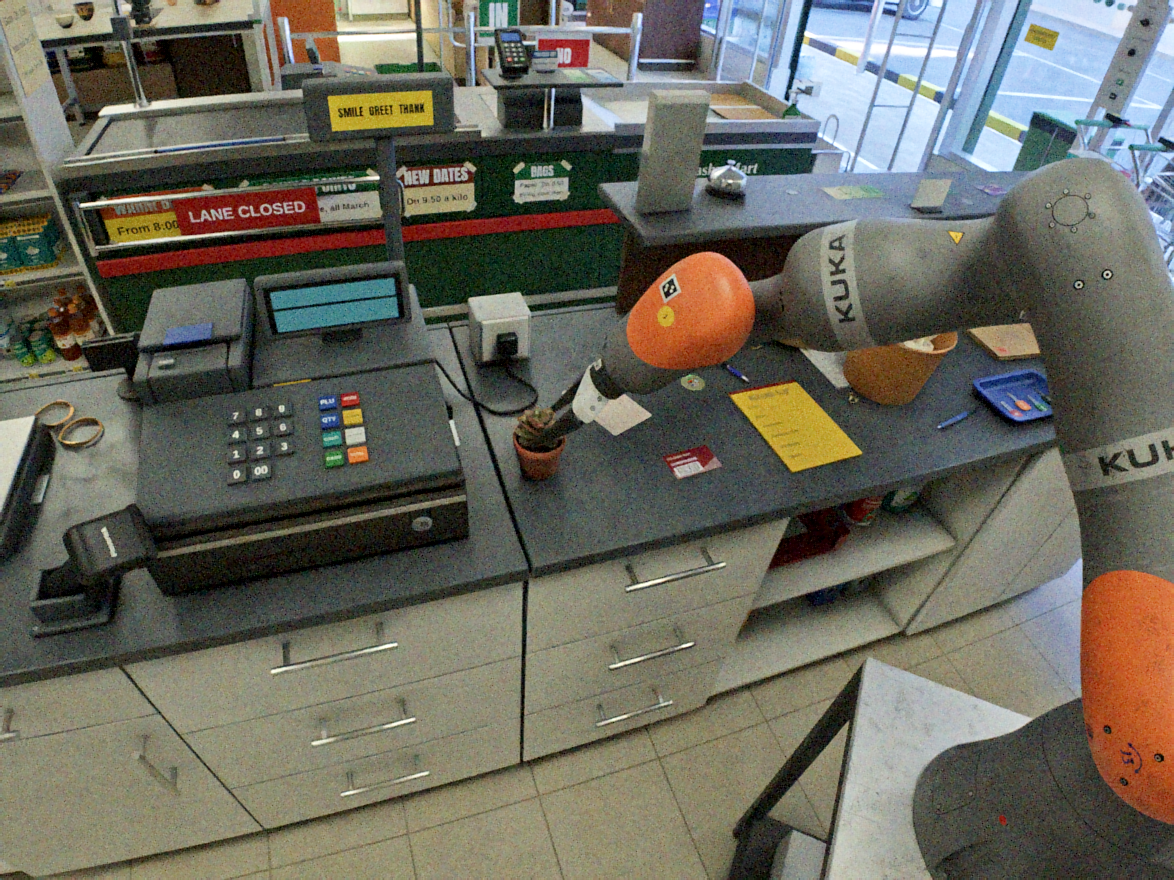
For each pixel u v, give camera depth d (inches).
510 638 41.09
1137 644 17.97
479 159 87.80
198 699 35.27
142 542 27.82
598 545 36.71
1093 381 19.56
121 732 35.17
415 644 38.20
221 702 36.13
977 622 73.78
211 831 47.30
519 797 57.23
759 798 50.14
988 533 56.08
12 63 64.71
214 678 34.43
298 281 34.91
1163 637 17.41
